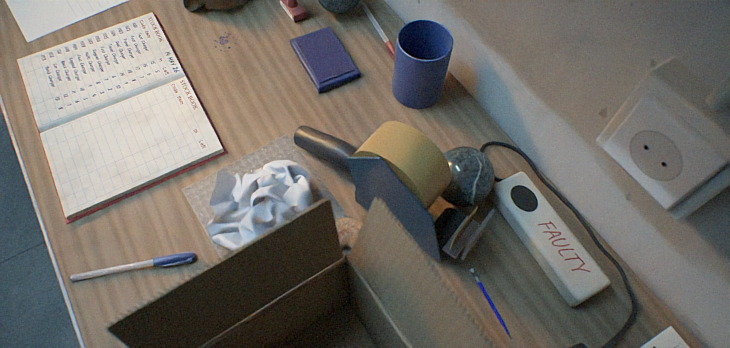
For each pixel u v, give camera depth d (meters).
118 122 0.690
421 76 0.658
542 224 0.598
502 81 0.665
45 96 0.711
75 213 0.622
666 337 0.562
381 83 0.743
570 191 0.647
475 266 0.603
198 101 0.710
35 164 0.667
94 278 0.590
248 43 0.780
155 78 0.730
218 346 0.430
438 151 0.526
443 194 0.608
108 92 0.715
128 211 0.634
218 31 0.793
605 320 0.572
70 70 0.736
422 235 0.571
